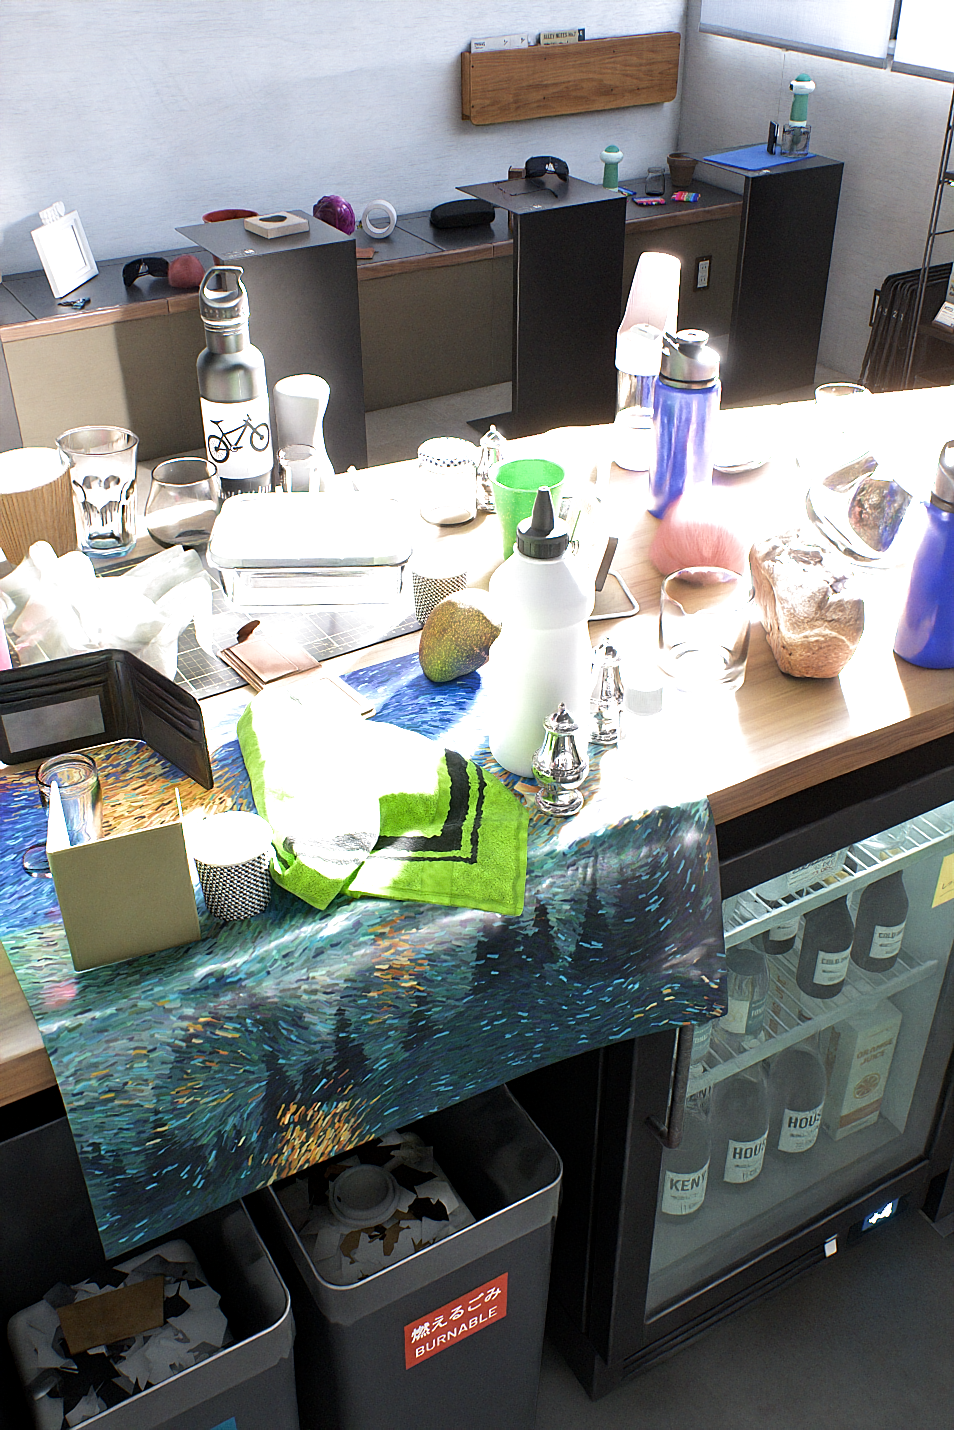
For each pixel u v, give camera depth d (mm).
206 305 1435
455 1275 1356
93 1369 1423
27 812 1134
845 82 4242
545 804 1127
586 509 1380
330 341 3578
